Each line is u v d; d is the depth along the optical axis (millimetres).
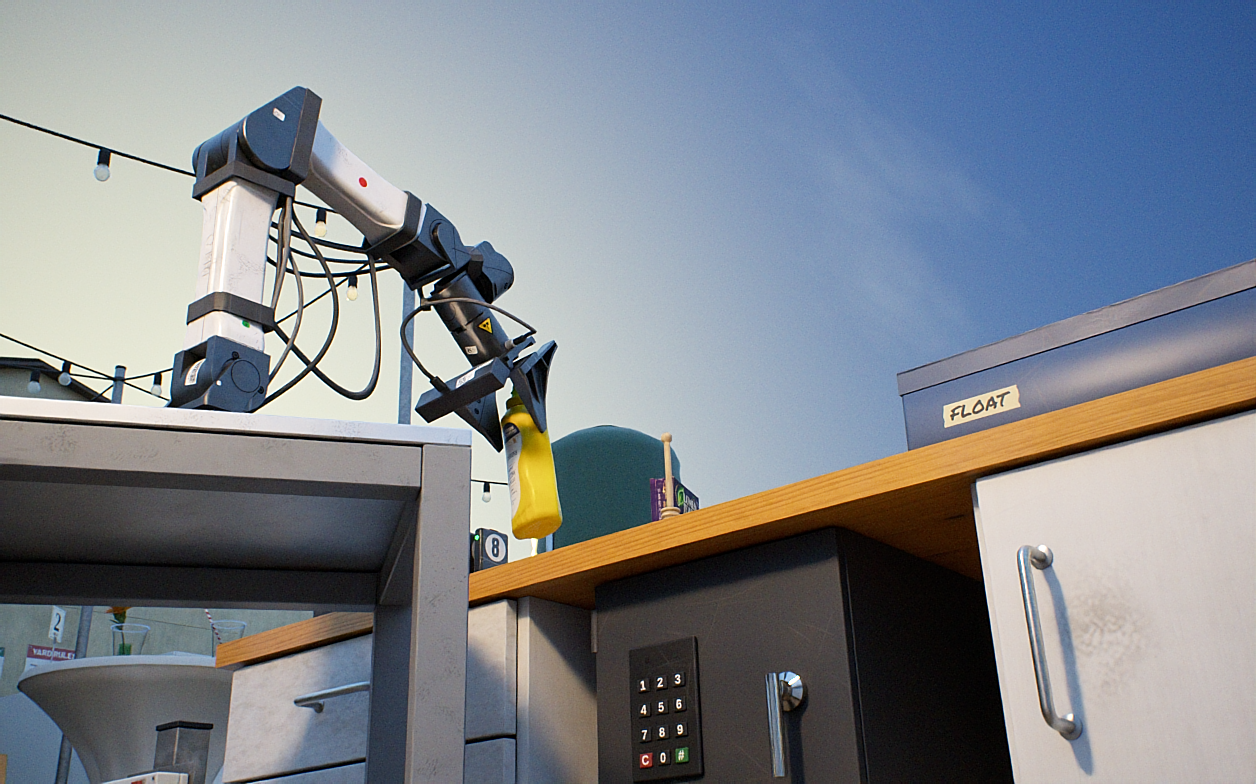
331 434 1009
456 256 1500
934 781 1177
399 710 1325
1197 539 922
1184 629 911
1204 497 927
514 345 1535
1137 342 1026
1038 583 988
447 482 1020
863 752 1096
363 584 1366
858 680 1121
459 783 936
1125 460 971
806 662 1145
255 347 1238
